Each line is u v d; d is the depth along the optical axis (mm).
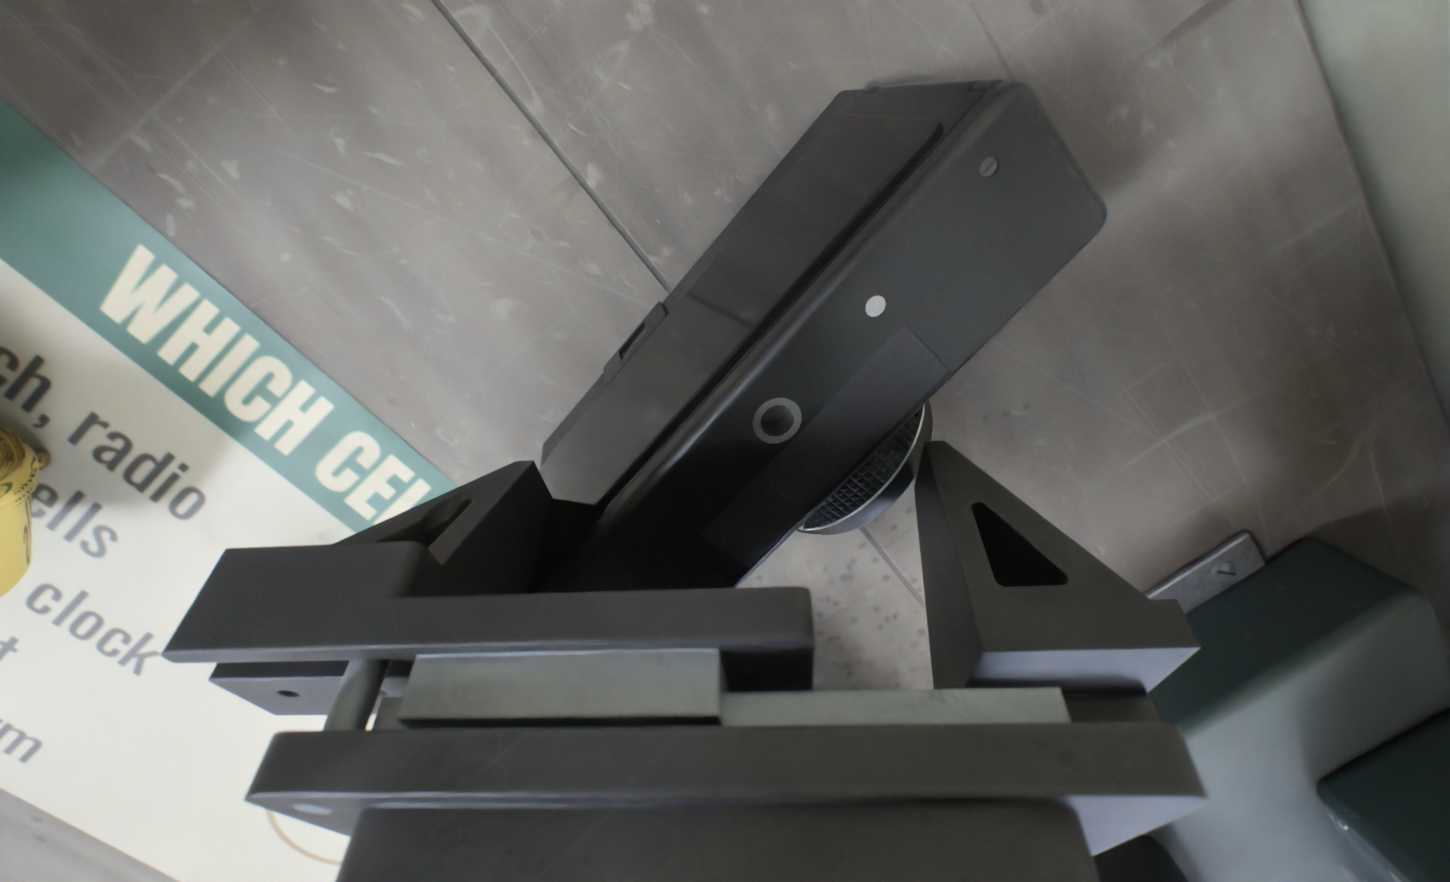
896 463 133
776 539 127
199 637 84
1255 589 223
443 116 164
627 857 66
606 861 66
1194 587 229
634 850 67
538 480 138
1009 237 106
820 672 235
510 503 123
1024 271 109
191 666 216
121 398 183
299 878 253
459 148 167
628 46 162
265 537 201
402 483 198
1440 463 222
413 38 158
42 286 172
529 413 193
